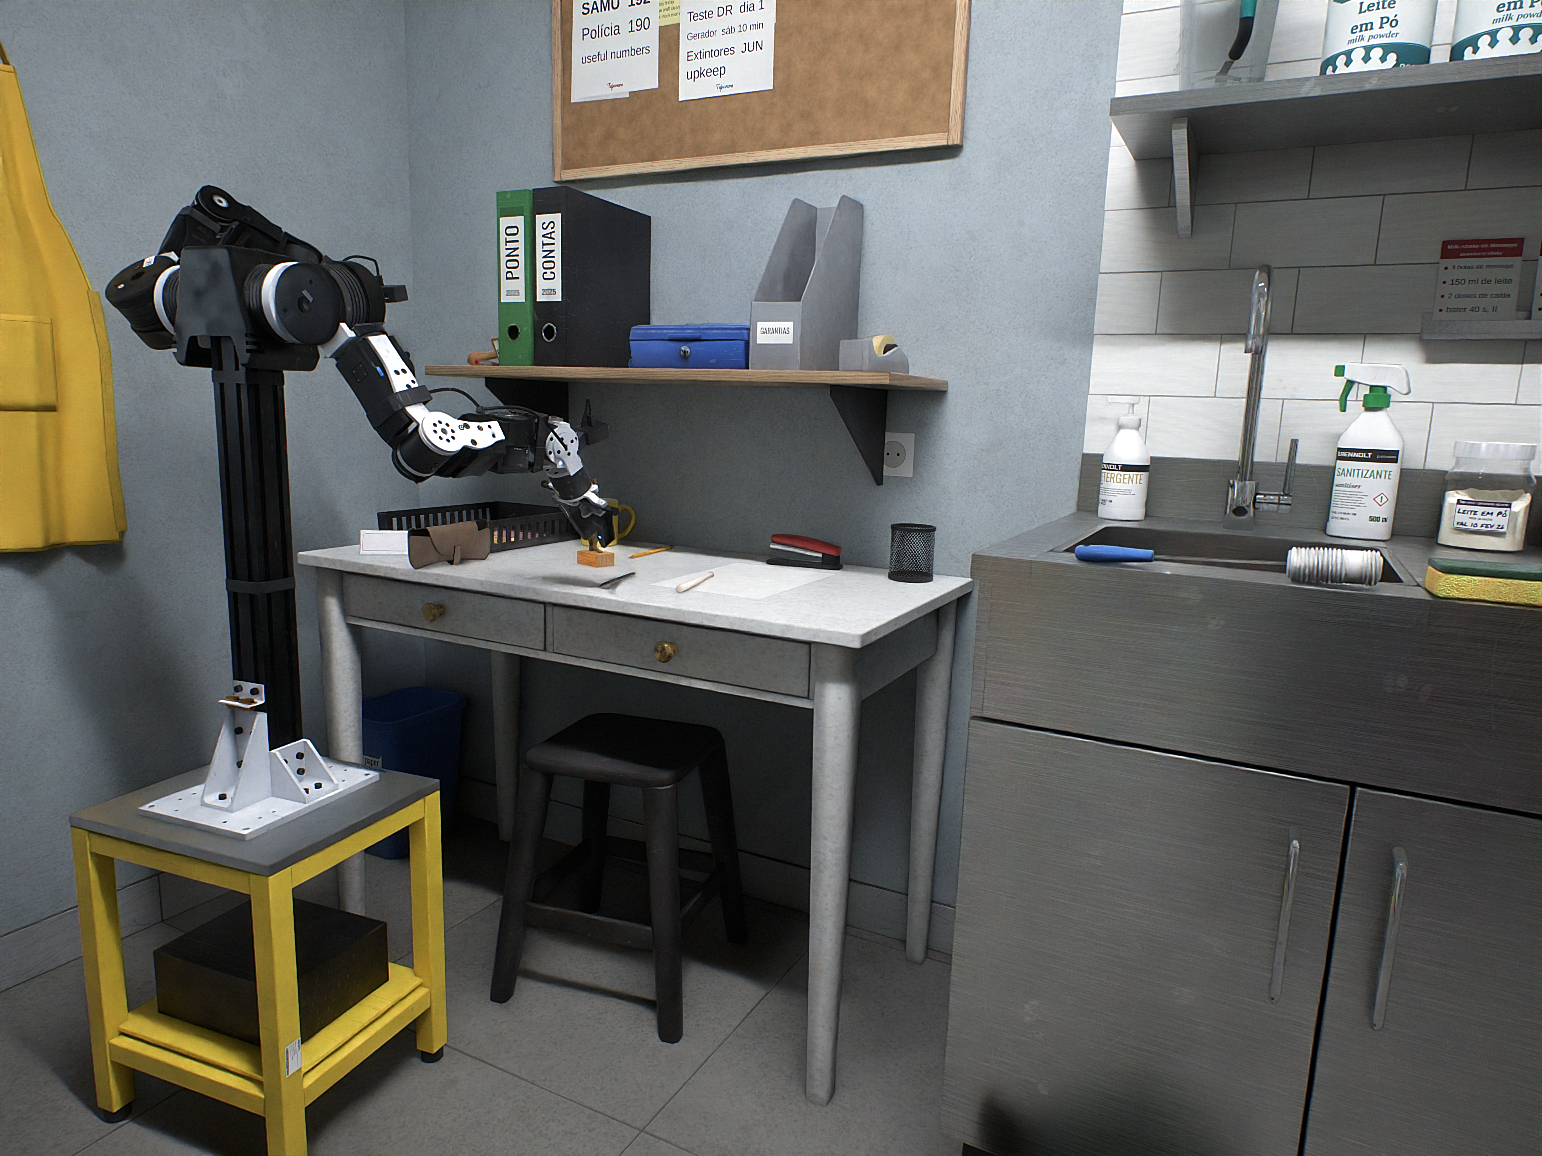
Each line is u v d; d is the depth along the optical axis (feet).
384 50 7.213
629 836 7.429
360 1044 4.592
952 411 5.850
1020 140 5.456
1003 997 3.968
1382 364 4.823
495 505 7.355
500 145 7.098
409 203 7.563
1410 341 4.758
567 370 5.893
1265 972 3.491
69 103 5.442
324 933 4.829
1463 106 4.151
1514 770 3.065
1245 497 4.805
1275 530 4.889
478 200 7.262
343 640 6.094
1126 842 3.651
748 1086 5.049
